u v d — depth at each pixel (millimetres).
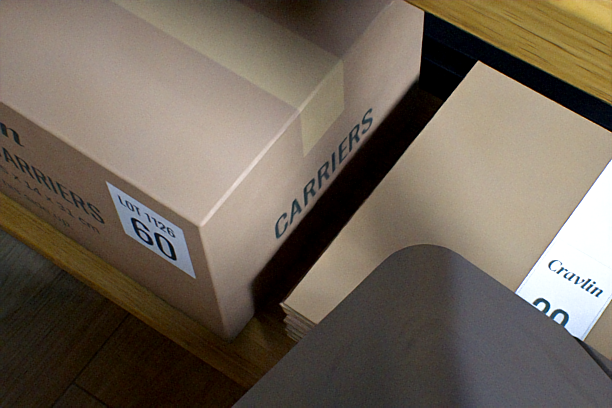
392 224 850
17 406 1140
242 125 795
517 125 884
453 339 71
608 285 820
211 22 836
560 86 1129
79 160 808
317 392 76
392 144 1016
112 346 1164
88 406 1137
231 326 913
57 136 798
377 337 74
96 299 1189
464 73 1177
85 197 866
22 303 1190
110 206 846
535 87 1130
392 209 856
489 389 65
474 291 90
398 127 1006
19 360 1162
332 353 82
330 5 839
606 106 1117
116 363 1156
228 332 916
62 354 1163
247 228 832
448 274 90
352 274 833
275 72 814
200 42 828
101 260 976
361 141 942
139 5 845
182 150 788
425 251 98
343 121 882
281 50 822
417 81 983
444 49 1165
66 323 1178
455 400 61
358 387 69
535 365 81
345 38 825
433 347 68
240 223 815
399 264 95
